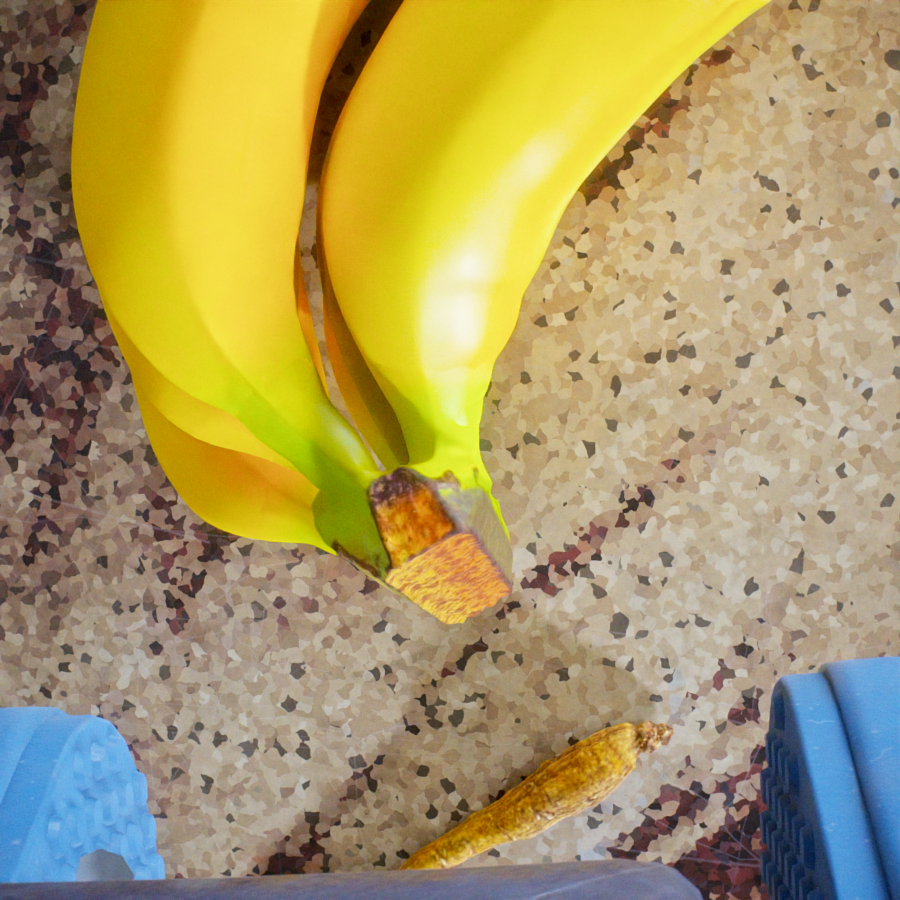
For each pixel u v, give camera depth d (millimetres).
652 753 365
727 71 342
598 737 358
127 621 372
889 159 341
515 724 367
